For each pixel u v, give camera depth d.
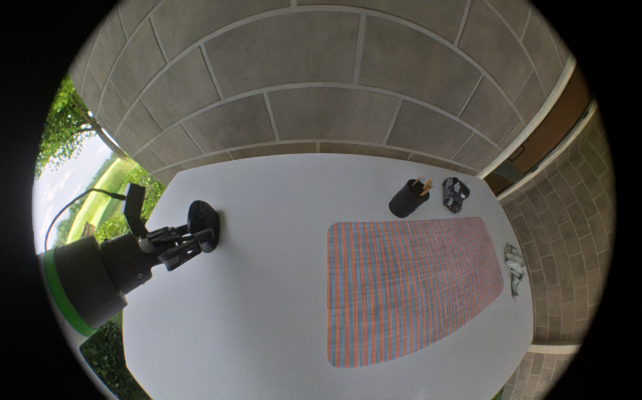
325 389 0.066
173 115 0.189
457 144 0.309
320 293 0.152
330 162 0.301
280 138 0.373
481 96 0.124
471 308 0.103
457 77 0.122
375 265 0.172
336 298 0.147
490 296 0.100
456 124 0.244
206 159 0.406
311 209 0.226
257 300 0.139
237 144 0.372
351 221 0.215
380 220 0.216
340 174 0.277
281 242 0.192
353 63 0.173
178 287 0.121
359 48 0.140
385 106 0.263
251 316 0.125
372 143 0.389
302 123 0.329
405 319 0.121
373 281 0.158
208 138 0.320
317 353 0.102
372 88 0.225
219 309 0.121
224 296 0.134
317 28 0.103
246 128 0.321
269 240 0.192
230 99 0.225
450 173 0.317
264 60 0.156
